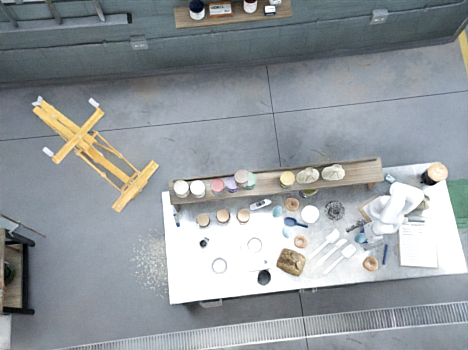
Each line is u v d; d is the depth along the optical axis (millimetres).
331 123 4588
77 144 4042
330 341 4114
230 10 3728
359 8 4076
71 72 4508
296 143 4541
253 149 4527
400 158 4502
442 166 3403
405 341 4116
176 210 3426
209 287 3337
